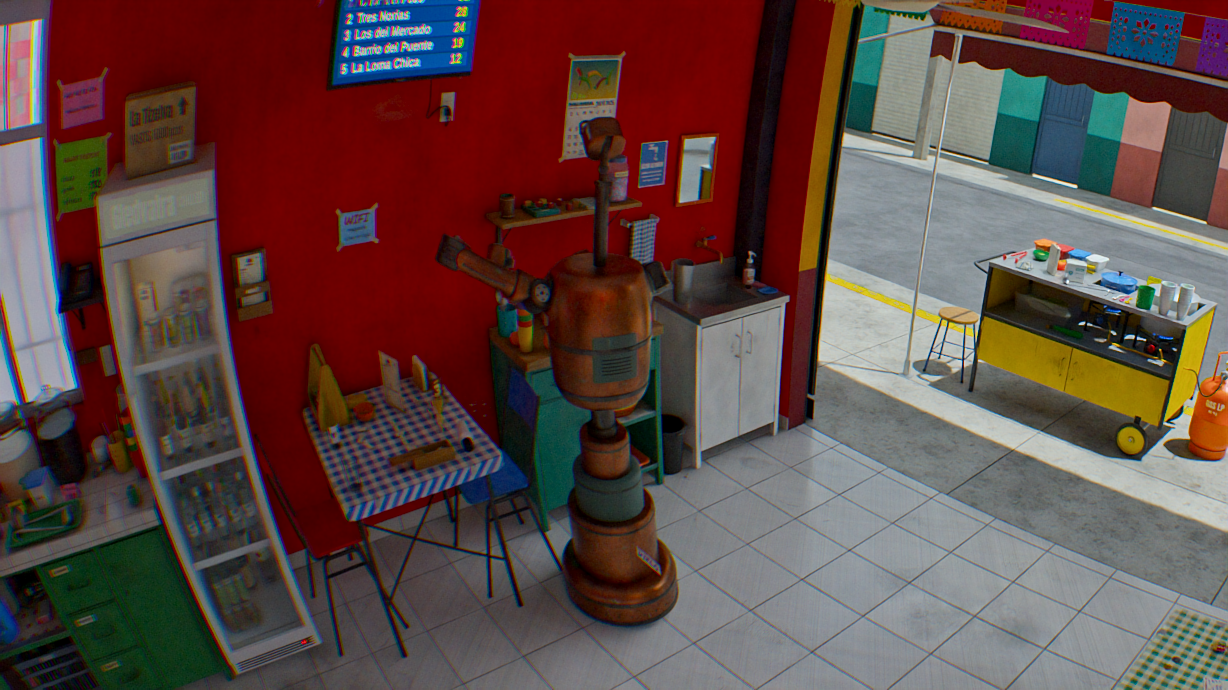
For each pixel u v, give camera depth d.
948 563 3.739
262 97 1.609
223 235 1.528
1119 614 3.579
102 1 0.653
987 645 3.214
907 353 5.656
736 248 4.402
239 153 1.550
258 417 1.759
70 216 0.678
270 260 1.793
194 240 1.124
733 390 4.112
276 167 1.755
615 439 2.669
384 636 1.942
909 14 3.243
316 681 1.476
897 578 3.540
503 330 2.956
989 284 5.471
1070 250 5.781
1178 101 4.601
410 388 2.506
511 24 2.720
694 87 3.821
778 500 3.911
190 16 1.131
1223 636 2.400
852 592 3.365
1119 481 4.825
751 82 4.173
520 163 2.980
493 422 3.088
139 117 0.852
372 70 2.034
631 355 2.540
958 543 3.918
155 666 0.712
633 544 2.698
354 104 2.077
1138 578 3.887
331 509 1.931
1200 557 4.149
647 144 3.646
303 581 1.874
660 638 2.712
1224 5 3.174
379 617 2.015
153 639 0.746
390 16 2.039
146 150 0.911
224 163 1.481
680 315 3.828
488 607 2.436
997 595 3.572
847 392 5.259
